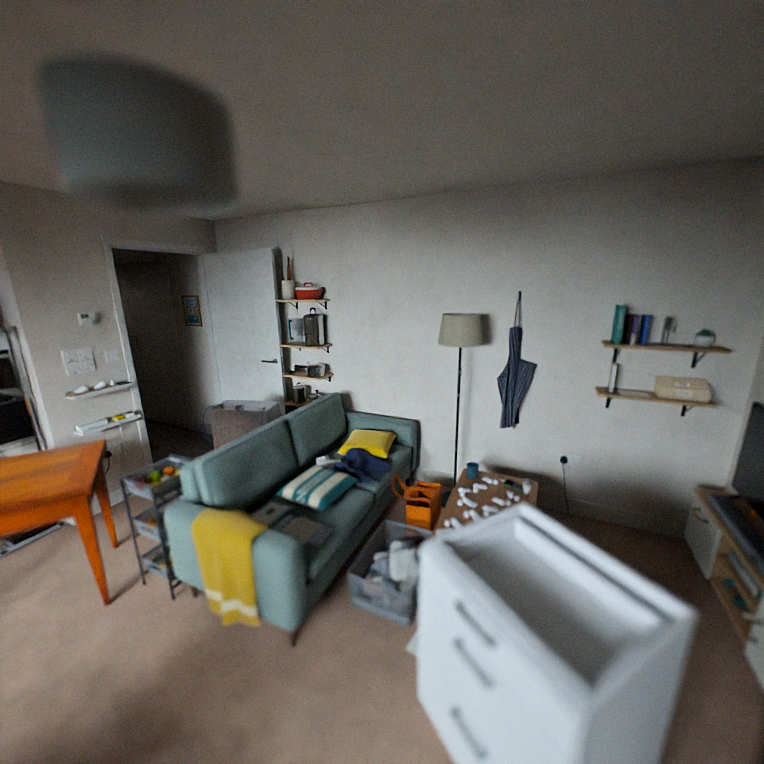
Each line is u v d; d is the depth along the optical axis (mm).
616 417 2460
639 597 1105
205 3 829
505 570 1276
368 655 1702
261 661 1680
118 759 1337
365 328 3101
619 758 939
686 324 2183
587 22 903
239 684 1584
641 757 1035
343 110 1342
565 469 2683
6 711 1493
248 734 1407
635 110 1369
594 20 897
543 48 1001
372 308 3029
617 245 2233
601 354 2408
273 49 992
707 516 2008
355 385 3282
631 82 1177
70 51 991
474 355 2764
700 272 2100
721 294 2084
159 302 4130
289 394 3638
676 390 2150
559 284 2414
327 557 1831
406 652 1714
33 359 2374
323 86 1179
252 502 2161
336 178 2190
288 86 1177
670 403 2145
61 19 873
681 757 1324
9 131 1487
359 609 1944
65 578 2176
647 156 1870
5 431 2361
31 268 2322
